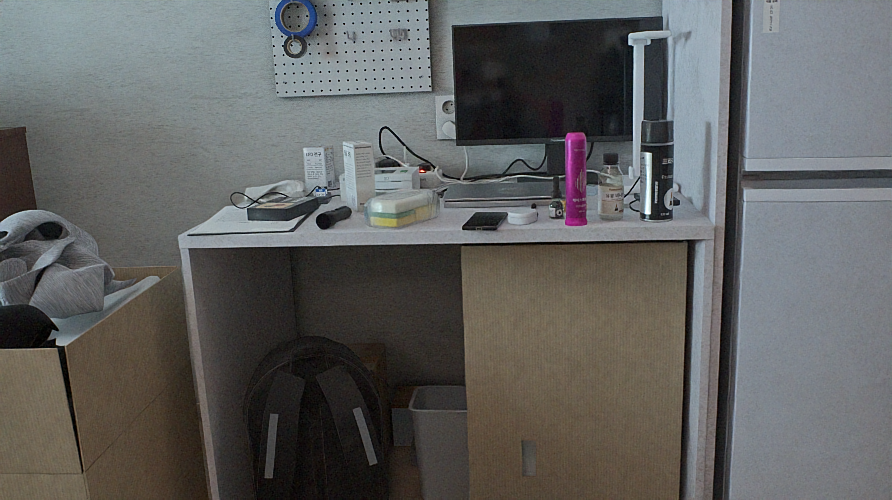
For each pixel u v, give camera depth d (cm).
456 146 225.7
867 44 143.8
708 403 165.0
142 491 165.9
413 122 225.3
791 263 155.3
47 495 144.4
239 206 194.5
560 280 169.9
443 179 217.1
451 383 242.8
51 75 232.4
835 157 149.6
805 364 159.4
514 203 182.0
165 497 177.5
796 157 150.6
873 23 142.8
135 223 240.7
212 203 236.8
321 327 242.6
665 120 156.7
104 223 241.7
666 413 174.6
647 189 158.9
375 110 225.6
